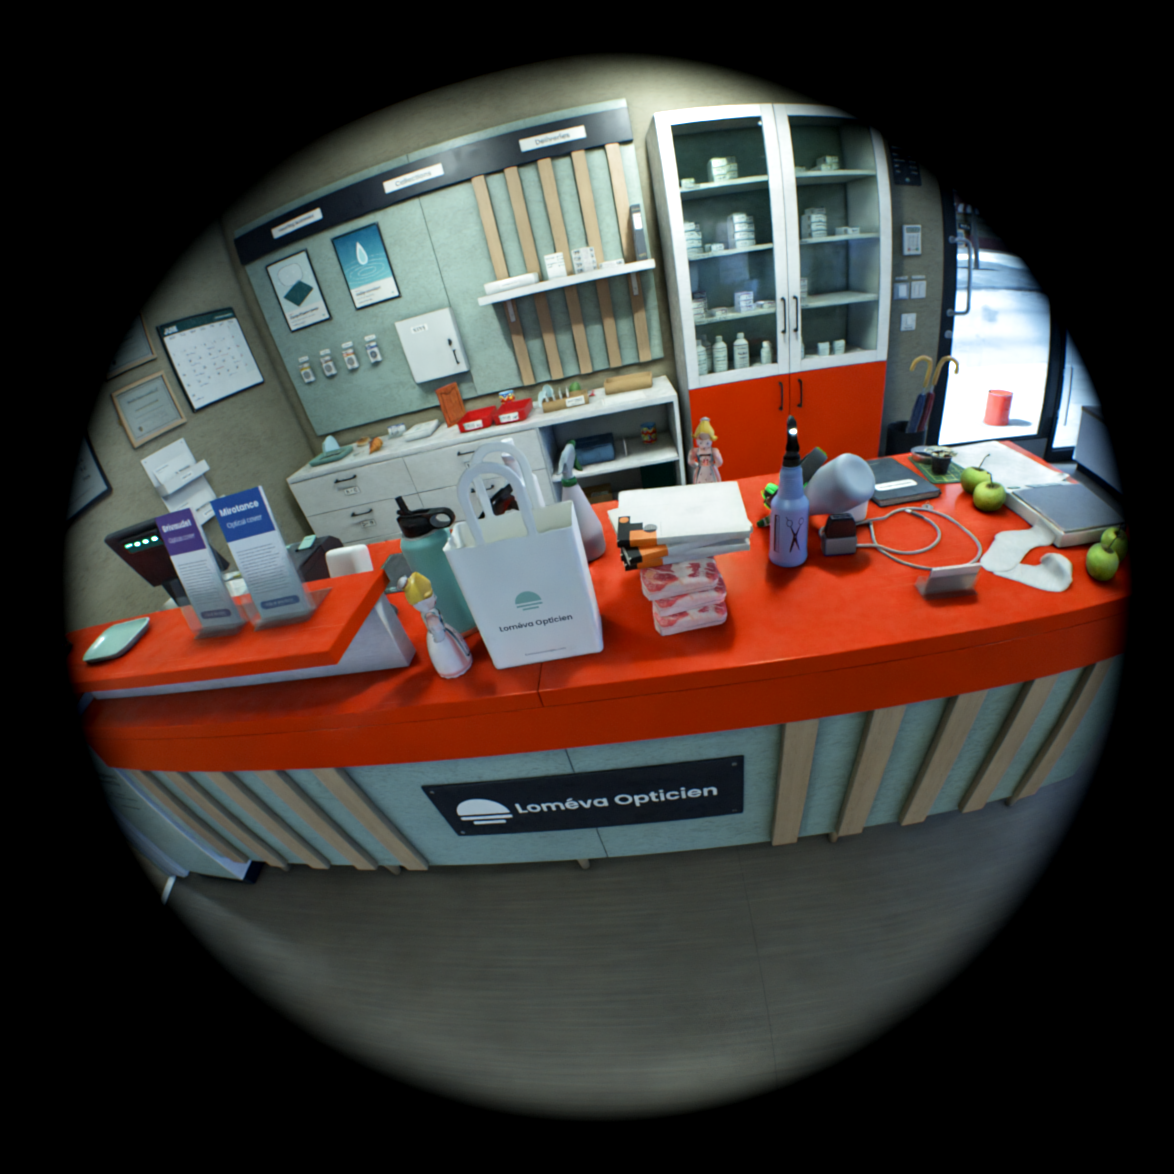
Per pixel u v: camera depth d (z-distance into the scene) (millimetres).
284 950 1257
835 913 1120
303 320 2301
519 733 826
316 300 2246
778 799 952
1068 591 687
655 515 780
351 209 1989
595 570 1030
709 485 819
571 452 977
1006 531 849
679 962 1109
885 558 864
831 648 713
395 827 1086
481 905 1321
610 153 1882
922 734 861
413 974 1178
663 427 2656
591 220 2049
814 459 889
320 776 936
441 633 766
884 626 725
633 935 1185
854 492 808
